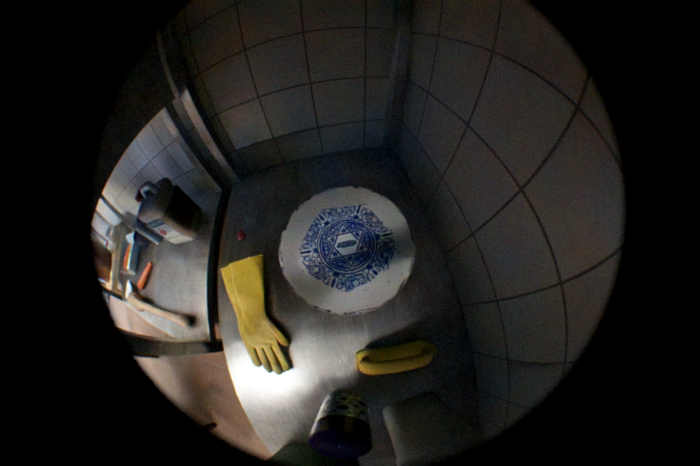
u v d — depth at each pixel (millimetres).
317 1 158
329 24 222
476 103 196
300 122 449
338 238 386
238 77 266
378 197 437
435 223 434
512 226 182
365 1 174
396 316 296
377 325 287
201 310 262
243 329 250
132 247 246
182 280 296
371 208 428
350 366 236
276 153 518
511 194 179
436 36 193
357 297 313
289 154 538
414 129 435
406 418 113
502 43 84
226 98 297
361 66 340
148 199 209
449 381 190
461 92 218
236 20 128
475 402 124
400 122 509
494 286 220
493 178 211
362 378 219
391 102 404
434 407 121
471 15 89
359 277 337
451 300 304
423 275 342
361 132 533
